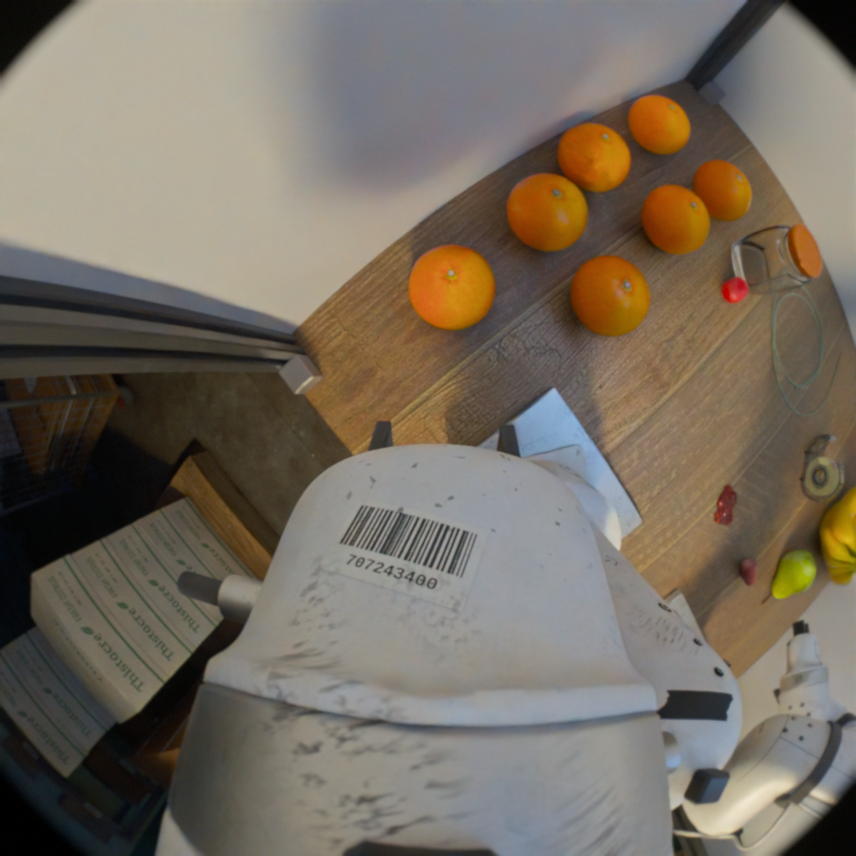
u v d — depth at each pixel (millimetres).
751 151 247
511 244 305
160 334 137
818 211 215
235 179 121
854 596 250
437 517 54
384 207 241
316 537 56
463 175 267
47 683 374
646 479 328
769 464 313
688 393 311
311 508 64
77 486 1048
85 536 1271
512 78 158
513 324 316
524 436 318
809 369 288
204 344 177
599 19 109
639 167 277
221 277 178
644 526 335
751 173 255
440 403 331
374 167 185
